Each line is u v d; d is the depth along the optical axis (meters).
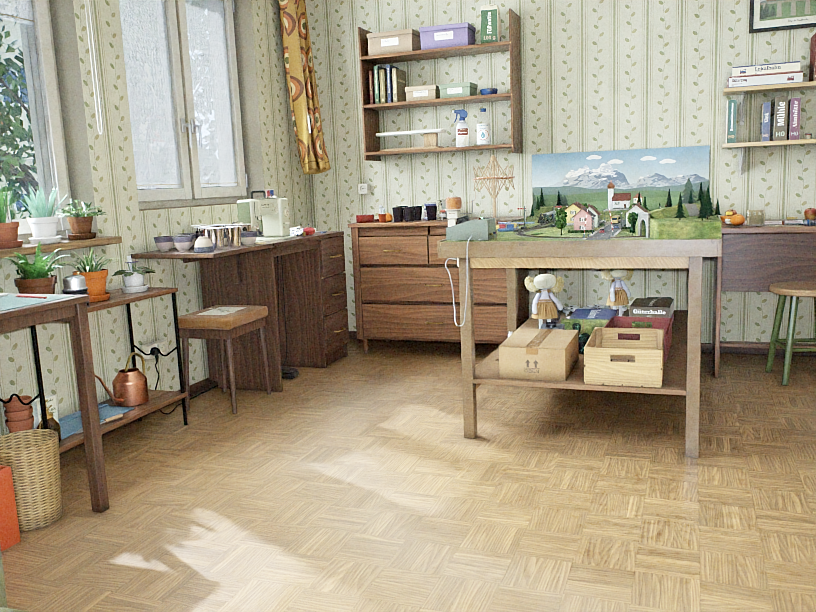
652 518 2.254
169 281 3.656
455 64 4.515
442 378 3.950
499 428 3.123
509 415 3.288
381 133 4.583
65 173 3.162
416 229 4.329
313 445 3.011
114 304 2.899
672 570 1.956
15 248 2.704
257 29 4.351
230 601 1.896
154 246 3.549
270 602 1.884
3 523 2.217
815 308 3.689
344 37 4.731
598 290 4.441
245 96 4.392
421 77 4.601
